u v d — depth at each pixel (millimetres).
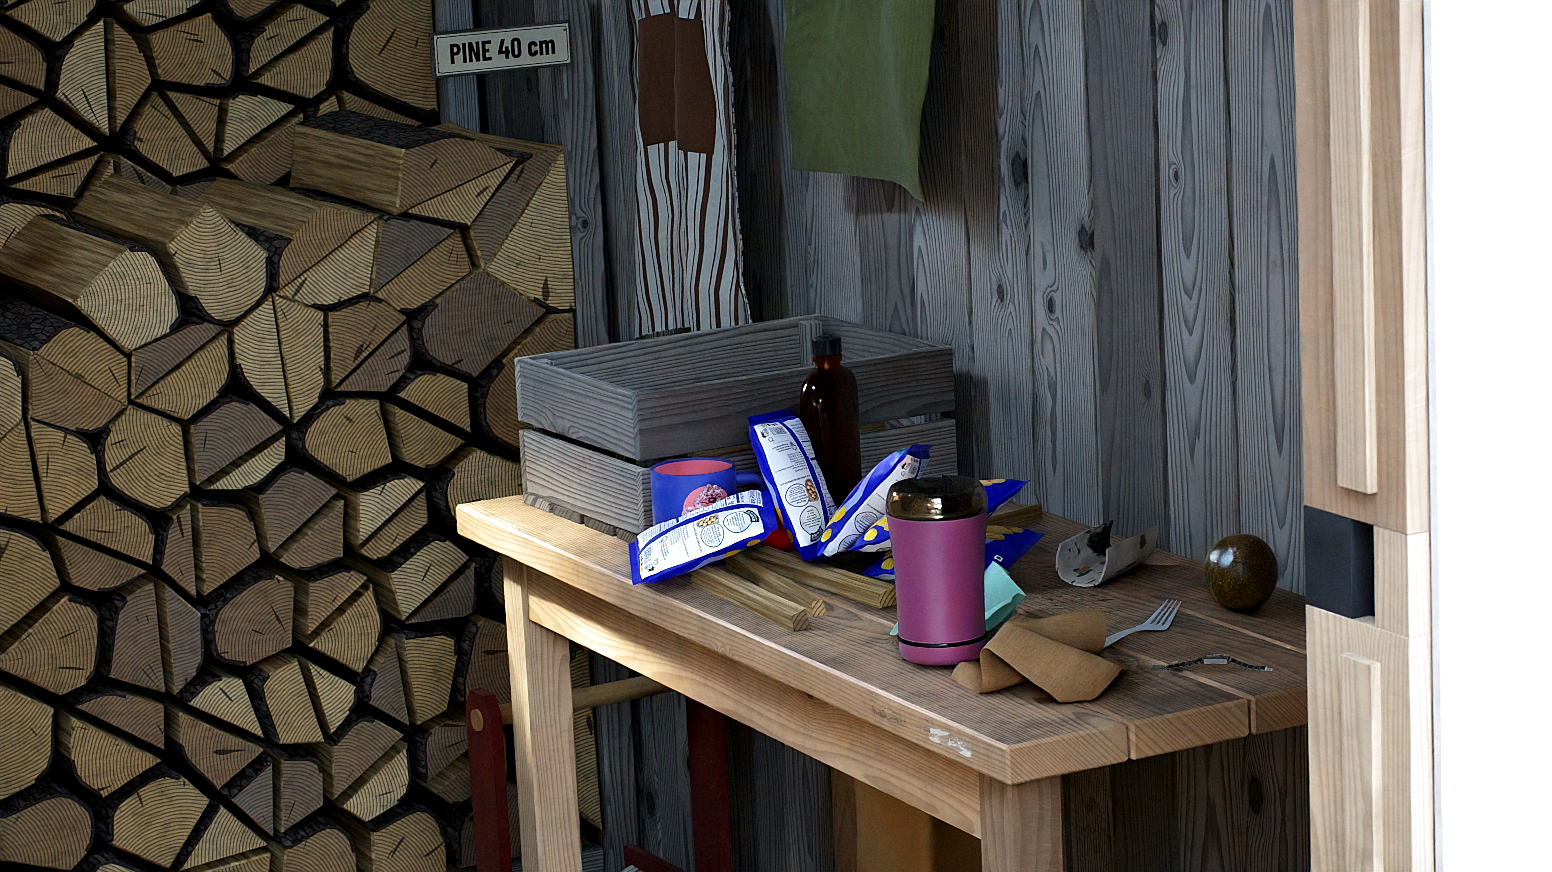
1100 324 3946
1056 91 3961
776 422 3856
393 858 5006
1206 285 3757
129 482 4748
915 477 3820
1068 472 4046
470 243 4937
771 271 4614
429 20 5290
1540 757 2152
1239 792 3831
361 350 4864
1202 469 3809
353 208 4923
